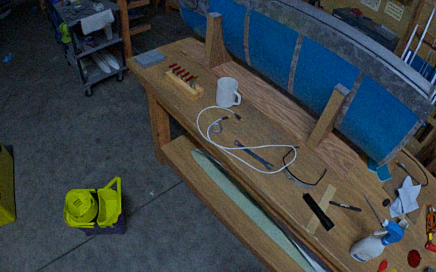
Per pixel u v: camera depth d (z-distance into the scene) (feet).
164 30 10.596
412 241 2.064
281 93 3.491
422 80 1.847
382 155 2.300
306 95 2.861
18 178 5.075
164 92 3.376
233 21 3.014
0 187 4.042
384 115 1.997
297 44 2.454
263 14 2.572
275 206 2.457
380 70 1.815
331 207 2.400
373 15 6.357
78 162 5.687
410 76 1.959
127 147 6.154
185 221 5.030
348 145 2.939
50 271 3.775
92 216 3.896
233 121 3.114
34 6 14.006
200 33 3.948
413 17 5.130
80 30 7.171
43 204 4.772
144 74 3.625
